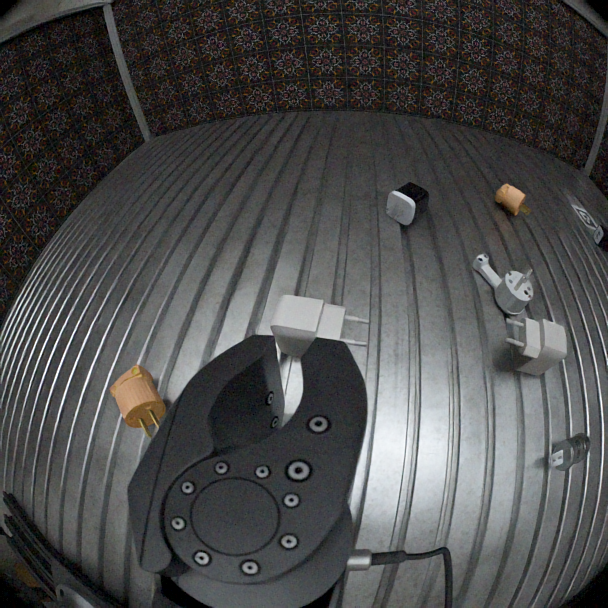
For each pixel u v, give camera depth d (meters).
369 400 0.199
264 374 0.125
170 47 0.418
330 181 0.358
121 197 0.448
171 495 0.055
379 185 0.344
